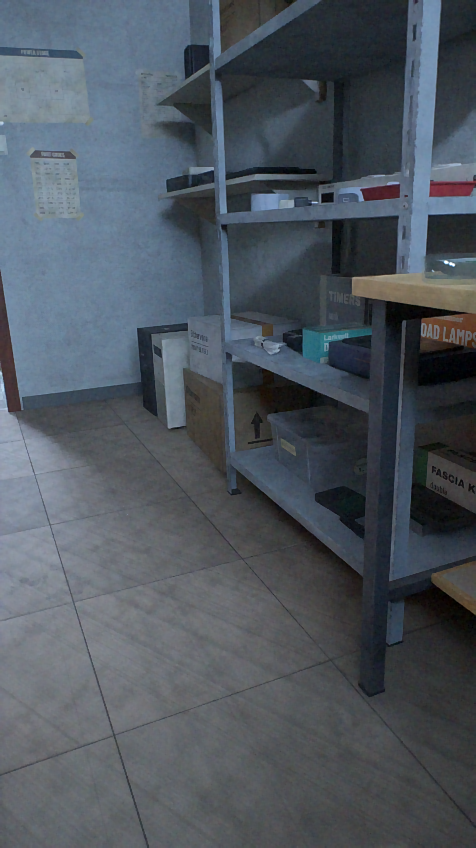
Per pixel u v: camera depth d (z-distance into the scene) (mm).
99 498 2056
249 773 1003
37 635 1365
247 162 2601
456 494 1534
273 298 2571
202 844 890
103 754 1049
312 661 1255
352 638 1321
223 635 1344
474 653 1264
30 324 3023
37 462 2398
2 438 2695
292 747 1051
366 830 903
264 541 1740
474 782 974
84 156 2916
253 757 1033
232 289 2959
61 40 2748
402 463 1165
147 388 2953
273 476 1834
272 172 1992
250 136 2539
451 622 1364
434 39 952
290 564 1619
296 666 1243
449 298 762
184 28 2941
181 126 3056
